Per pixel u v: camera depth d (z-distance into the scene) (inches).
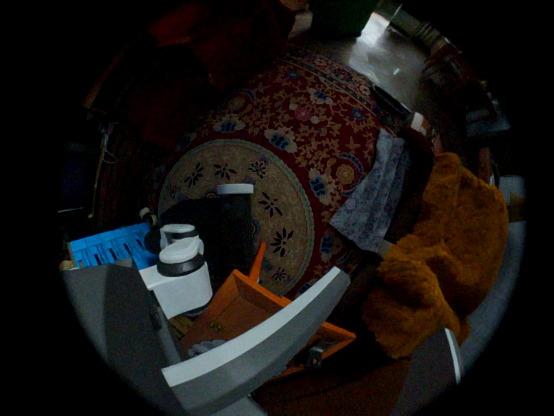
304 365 14.58
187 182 31.26
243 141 30.58
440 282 14.43
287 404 14.32
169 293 8.08
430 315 10.28
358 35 21.87
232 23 9.20
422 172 28.81
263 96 28.99
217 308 14.37
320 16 15.17
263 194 32.36
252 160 31.28
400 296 17.68
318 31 23.42
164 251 9.75
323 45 25.89
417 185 29.26
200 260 11.80
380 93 28.96
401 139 27.57
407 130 25.41
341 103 29.69
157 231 20.53
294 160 31.58
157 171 30.25
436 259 15.91
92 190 12.13
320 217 33.39
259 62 23.73
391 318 15.76
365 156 31.77
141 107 13.76
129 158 22.07
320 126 30.59
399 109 29.69
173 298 8.30
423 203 22.63
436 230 17.81
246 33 12.87
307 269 34.99
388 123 30.26
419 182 28.83
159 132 19.43
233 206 24.21
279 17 11.20
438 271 15.44
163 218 25.63
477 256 9.25
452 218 17.17
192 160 30.57
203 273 11.64
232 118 29.58
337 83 28.66
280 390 20.49
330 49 26.27
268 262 34.45
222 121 29.55
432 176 22.88
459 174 16.19
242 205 25.29
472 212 12.61
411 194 30.41
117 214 24.72
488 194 8.60
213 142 30.24
